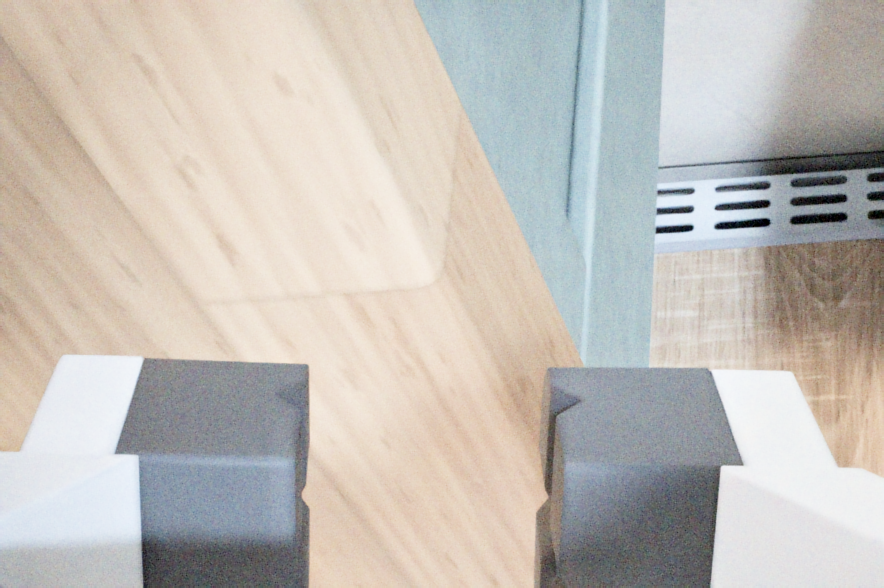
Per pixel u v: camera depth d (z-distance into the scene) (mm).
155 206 241
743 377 121
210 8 207
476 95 351
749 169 1742
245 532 108
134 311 263
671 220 1701
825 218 1804
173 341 270
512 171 372
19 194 239
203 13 207
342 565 335
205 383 115
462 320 264
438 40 330
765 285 1613
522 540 322
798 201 1782
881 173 1684
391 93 238
